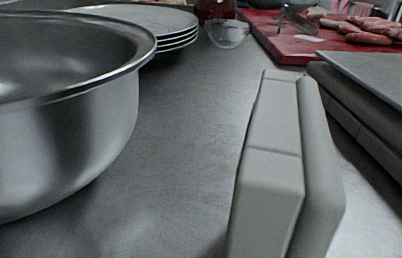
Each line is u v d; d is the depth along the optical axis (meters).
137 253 0.124
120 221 0.139
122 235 0.132
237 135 0.216
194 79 0.317
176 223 0.140
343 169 0.185
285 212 0.055
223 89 0.295
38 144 0.098
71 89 0.089
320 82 0.268
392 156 0.175
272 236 0.059
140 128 0.217
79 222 0.137
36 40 0.210
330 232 0.055
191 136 0.211
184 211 0.147
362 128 0.204
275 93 0.093
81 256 0.122
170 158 0.186
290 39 0.450
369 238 0.138
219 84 0.307
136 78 0.147
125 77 0.128
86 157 0.118
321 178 0.056
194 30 0.370
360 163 0.192
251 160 0.060
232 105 0.262
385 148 0.181
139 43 0.155
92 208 0.145
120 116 0.131
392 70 0.239
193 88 0.293
